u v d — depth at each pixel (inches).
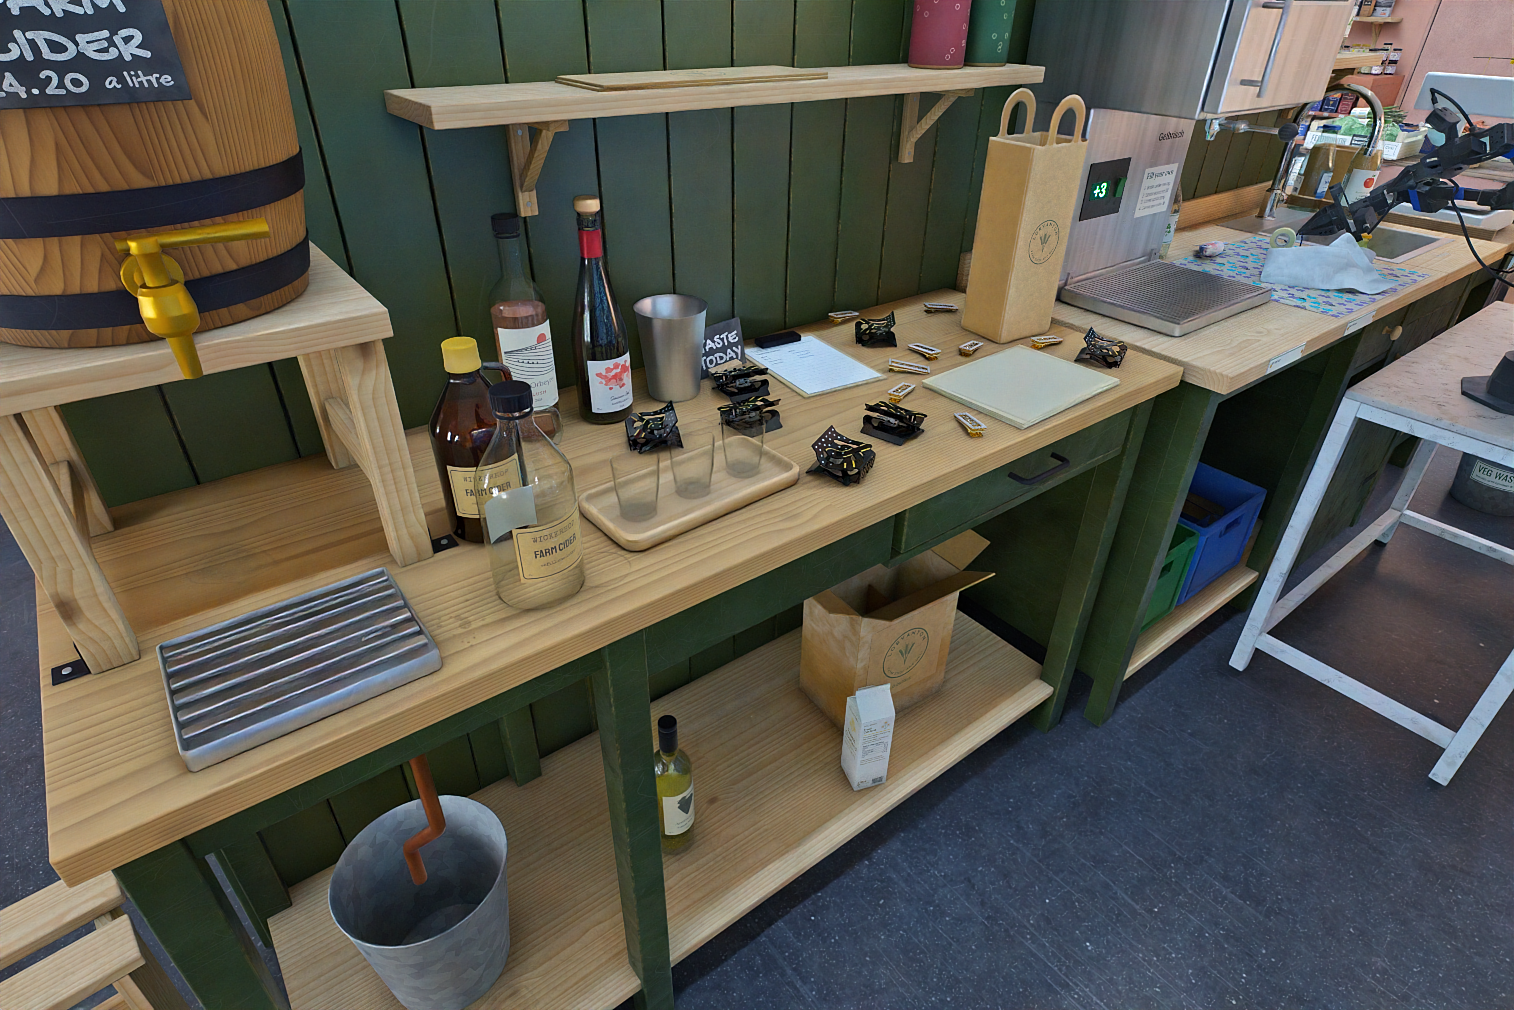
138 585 34.81
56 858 24.05
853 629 61.54
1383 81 238.18
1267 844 65.66
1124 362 57.35
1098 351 57.15
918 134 59.50
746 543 38.11
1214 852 64.98
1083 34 59.31
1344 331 65.94
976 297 60.50
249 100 26.90
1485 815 68.29
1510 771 72.21
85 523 33.65
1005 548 78.50
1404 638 86.95
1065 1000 55.29
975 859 64.14
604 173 47.93
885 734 60.26
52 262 25.09
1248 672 82.25
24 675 79.28
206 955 29.81
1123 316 64.13
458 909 54.10
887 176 61.53
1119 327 63.28
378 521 39.18
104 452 38.82
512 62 42.32
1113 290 67.22
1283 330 63.30
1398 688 80.66
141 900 27.30
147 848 25.59
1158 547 65.02
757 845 58.65
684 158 50.65
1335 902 61.54
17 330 26.62
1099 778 70.91
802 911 60.33
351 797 56.18
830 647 65.21
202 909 28.88
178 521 38.92
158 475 40.61
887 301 67.49
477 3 40.20
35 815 66.15
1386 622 89.13
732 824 60.08
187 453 41.40
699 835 59.26
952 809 68.01
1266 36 53.45
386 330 31.05
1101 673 73.56
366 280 42.57
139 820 25.16
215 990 30.73
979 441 47.03
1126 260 72.50
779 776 63.79
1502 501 106.63
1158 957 57.84
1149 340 61.03
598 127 46.53
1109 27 57.73
